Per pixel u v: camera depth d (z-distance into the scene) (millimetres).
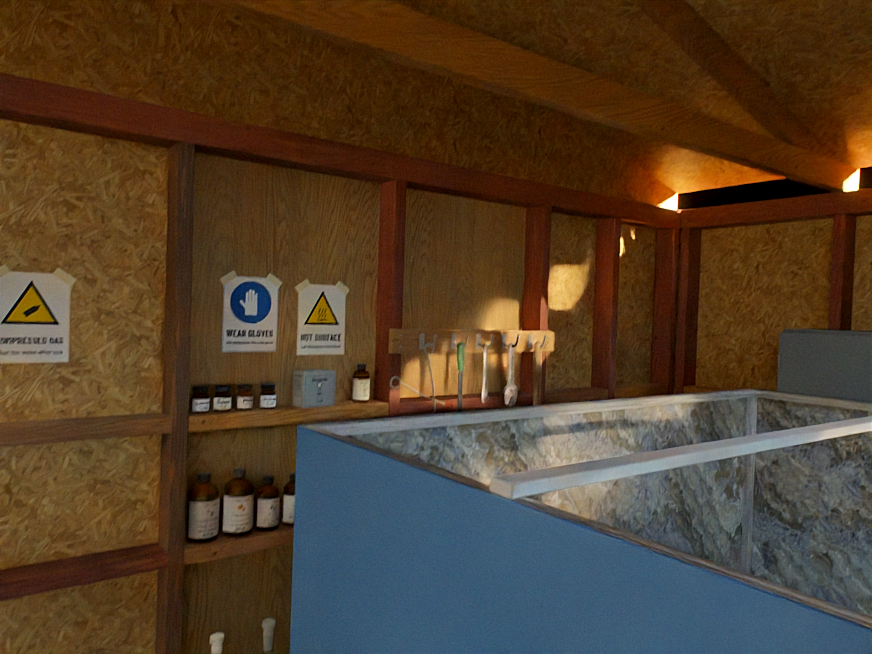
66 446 1543
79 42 1531
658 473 1693
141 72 1610
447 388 2199
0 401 1464
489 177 2159
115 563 1531
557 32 2040
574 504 1505
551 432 1452
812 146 2211
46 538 1526
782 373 1995
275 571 1860
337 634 971
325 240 1916
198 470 1724
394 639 853
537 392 2224
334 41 1150
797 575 1843
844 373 1861
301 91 1857
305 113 1866
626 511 1619
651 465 838
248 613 1818
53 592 1539
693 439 1782
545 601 647
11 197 1463
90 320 1563
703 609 516
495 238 2302
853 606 1733
